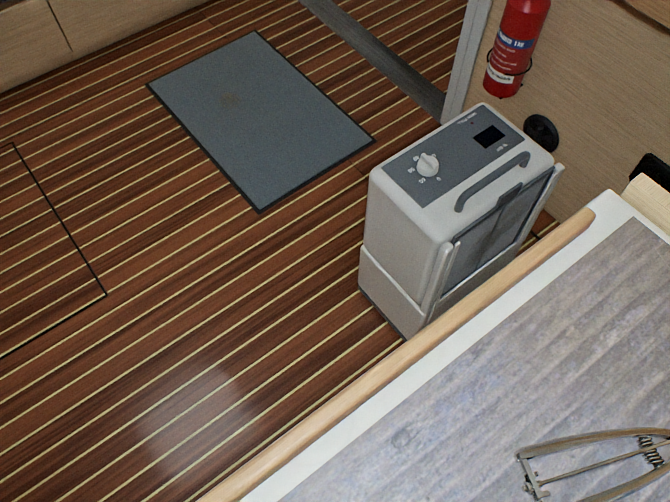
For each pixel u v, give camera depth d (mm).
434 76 1687
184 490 1098
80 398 1190
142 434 1152
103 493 1095
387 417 397
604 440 375
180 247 1380
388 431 392
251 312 1292
